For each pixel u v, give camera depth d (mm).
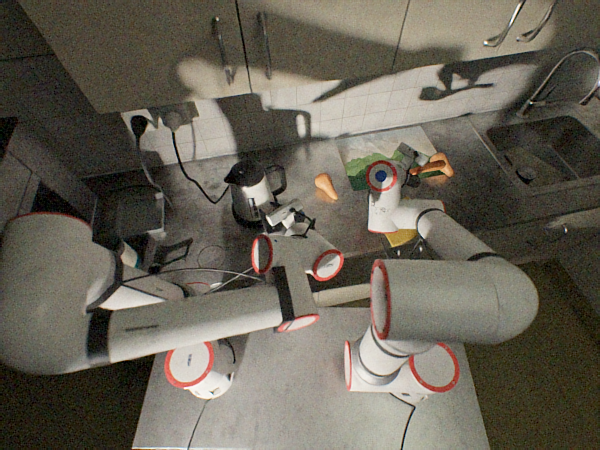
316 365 927
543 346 1770
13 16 814
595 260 1711
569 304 1894
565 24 815
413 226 801
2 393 1682
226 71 675
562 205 1196
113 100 723
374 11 680
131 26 606
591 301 1778
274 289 555
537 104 1415
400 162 842
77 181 1076
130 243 1133
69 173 1040
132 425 1595
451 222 655
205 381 747
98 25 593
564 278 1913
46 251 463
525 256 1754
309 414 862
